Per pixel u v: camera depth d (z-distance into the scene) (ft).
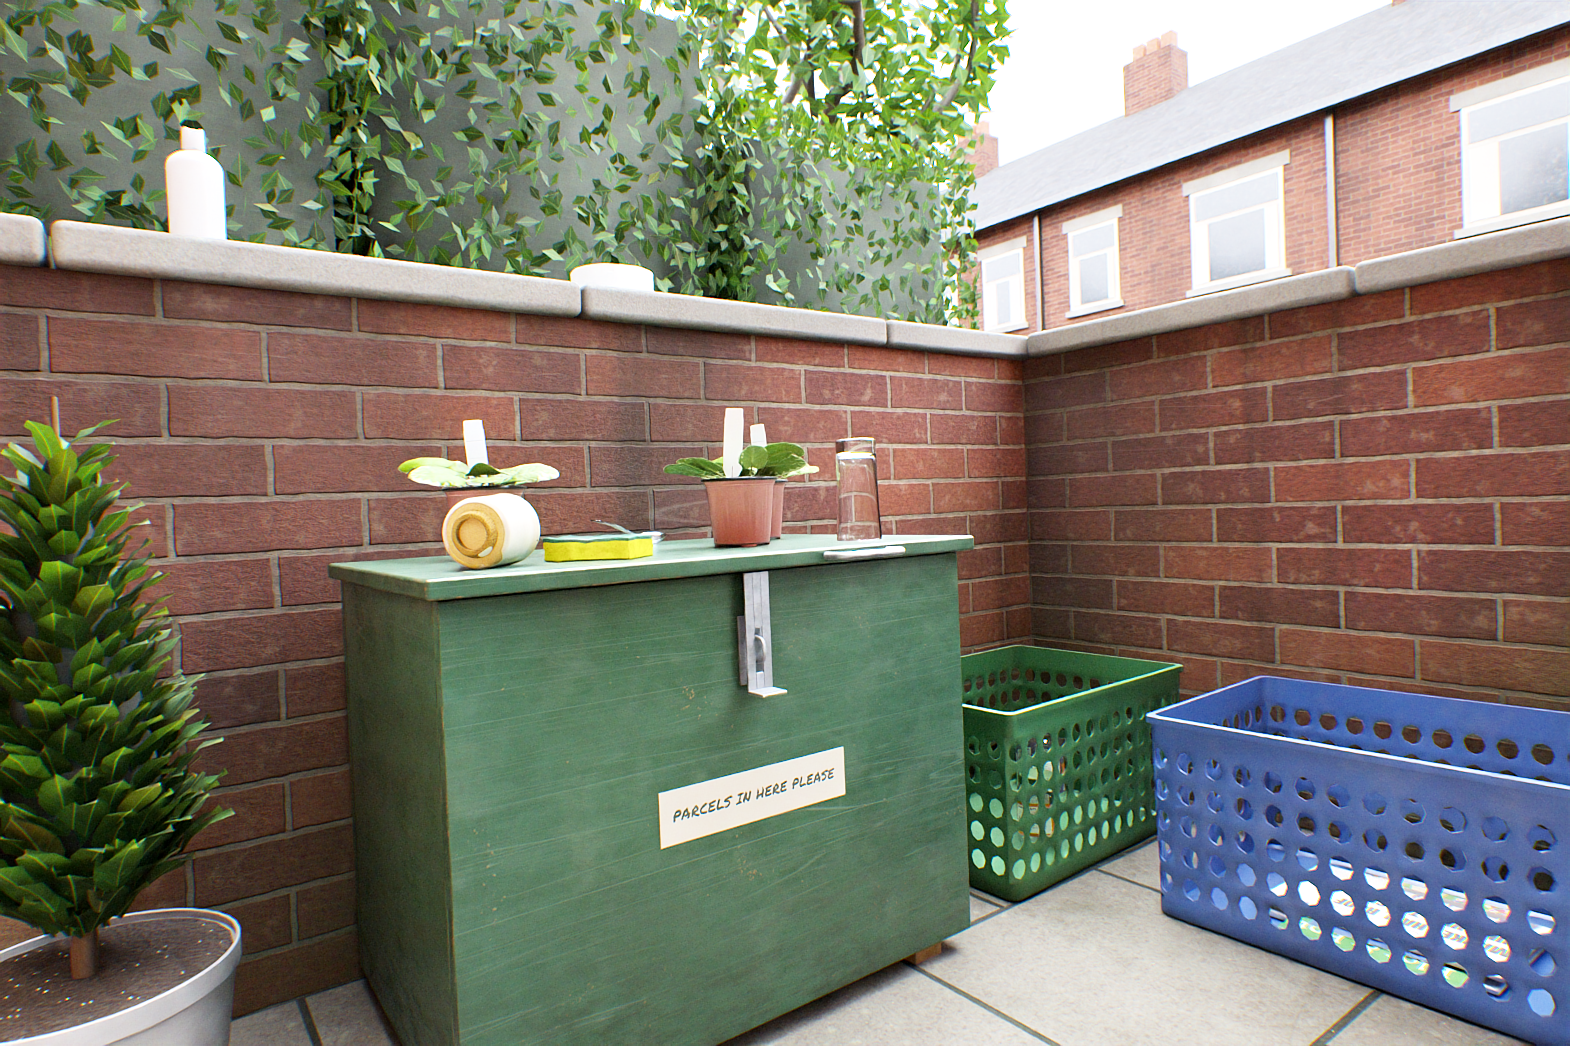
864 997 3.755
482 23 5.811
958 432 6.474
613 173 6.178
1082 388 6.470
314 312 3.996
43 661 2.701
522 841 2.870
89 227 3.464
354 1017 3.762
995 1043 3.403
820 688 3.603
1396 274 4.782
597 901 3.022
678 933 3.206
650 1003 3.137
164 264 3.602
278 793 3.896
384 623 3.302
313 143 5.043
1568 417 4.303
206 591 3.745
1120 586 6.294
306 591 3.967
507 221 5.772
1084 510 6.503
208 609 3.749
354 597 3.727
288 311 3.935
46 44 4.189
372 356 4.137
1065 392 6.588
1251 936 4.031
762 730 3.432
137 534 3.608
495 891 2.818
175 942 3.078
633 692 3.109
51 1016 2.640
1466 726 4.378
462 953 2.755
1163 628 6.045
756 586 3.365
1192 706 4.613
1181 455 5.887
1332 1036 3.361
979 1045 3.395
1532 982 3.243
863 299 7.251
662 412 5.036
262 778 3.860
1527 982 3.254
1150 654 6.131
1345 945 3.890
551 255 5.825
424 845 2.974
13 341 3.387
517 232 5.736
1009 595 6.792
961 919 4.079
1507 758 4.555
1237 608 5.634
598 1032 3.020
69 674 2.733
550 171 6.076
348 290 4.016
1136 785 5.235
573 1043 2.967
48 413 3.446
